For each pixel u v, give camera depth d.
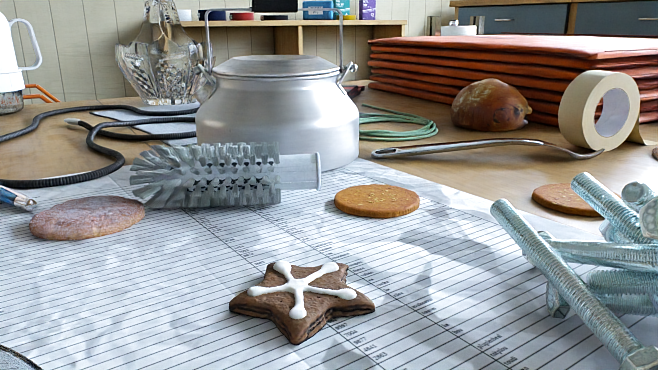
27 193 0.438
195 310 0.259
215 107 0.489
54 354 0.225
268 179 0.389
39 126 0.726
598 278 0.230
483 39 0.915
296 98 0.476
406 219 0.376
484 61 0.826
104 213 0.364
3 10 2.208
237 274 0.295
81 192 0.439
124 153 0.573
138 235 0.350
